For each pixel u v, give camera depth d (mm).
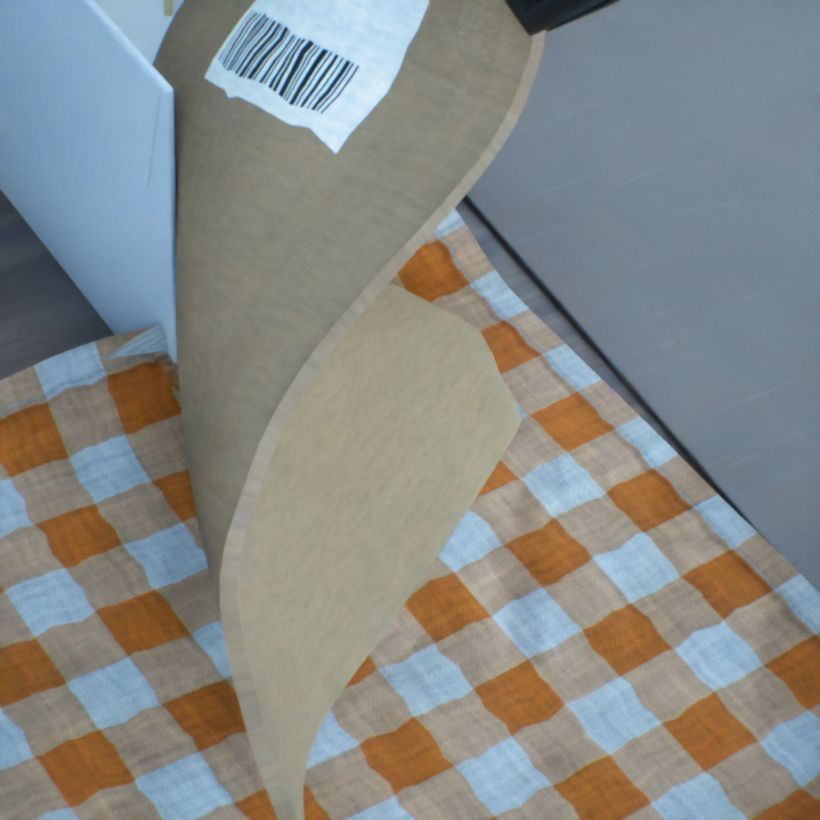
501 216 724
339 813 572
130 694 593
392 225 517
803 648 614
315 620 600
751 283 709
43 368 648
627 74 776
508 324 693
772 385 680
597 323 694
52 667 598
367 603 609
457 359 668
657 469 656
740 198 736
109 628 607
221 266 540
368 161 531
